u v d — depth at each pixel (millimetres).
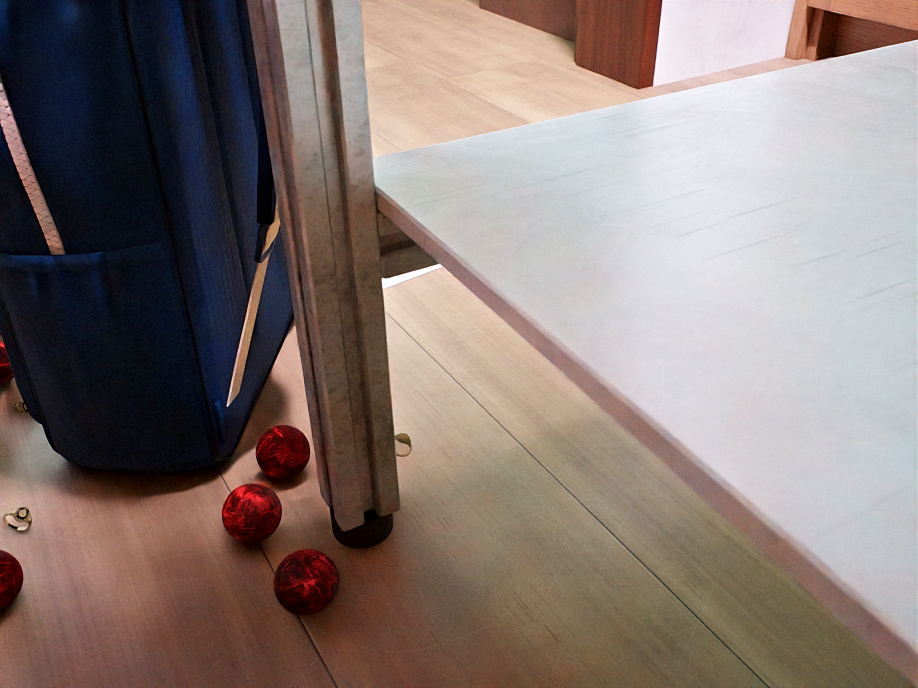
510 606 488
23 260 481
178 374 524
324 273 414
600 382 278
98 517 552
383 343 453
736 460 244
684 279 329
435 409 638
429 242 368
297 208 395
